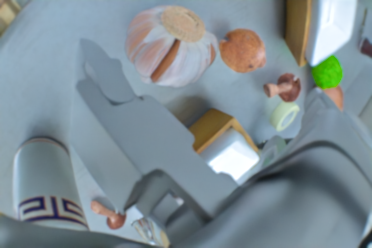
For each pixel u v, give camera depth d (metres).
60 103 0.123
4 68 0.078
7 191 0.132
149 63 0.094
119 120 0.051
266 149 0.160
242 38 0.146
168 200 0.067
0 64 0.074
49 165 0.115
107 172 0.053
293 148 0.055
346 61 0.378
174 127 0.060
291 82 0.233
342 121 0.056
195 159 0.055
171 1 0.117
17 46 0.077
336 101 0.281
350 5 0.146
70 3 0.083
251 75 0.214
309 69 0.282
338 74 0.232
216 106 0.219
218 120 0.192
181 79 0.102
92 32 0.104
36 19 0.076
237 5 0.142
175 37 0.095
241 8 0.146
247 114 0.267
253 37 0.144
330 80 0.238
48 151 0.123
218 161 0.260
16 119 0.105
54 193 0.102
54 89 0.113
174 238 0.053
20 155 0.110
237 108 0.244
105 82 0.059
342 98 0.285
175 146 0.055
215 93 0.204
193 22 0.101
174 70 0.096
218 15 0.142
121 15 0.107
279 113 0.297
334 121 0.053
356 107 0.521
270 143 0.162
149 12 0.095
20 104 0.101
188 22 0.099
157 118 0.059
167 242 0.380
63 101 0.123
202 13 0.134
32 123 0.116
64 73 0.111
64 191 0.111
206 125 0.199
